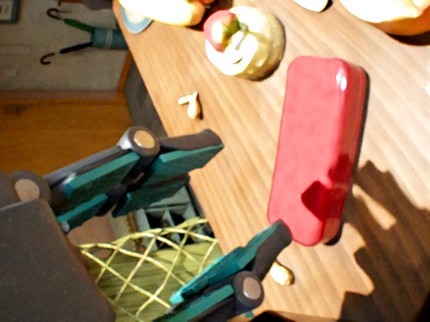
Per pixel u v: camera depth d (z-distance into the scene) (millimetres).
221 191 417
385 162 227
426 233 197
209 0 372
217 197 425
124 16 709
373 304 233
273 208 288
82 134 2530
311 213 251
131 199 151
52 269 56
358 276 248
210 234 1423
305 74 248
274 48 304
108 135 2634
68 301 54
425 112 195
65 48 2341
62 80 2729
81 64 2693
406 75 205
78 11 2296
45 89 2716
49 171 2164
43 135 2360
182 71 491
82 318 54
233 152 393
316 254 289
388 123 223
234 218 396
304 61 248
